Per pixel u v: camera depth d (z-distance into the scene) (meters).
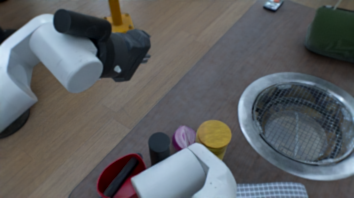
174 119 0.898
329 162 0.802
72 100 1.891
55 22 0.422
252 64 1.053
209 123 0.729
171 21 2.436
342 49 1.020
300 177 0.774
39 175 1.558
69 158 1.622
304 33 1.166
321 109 0.979
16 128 1.724
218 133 0.709
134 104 1.867
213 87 0.982
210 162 0.414
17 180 1.540
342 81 0.997
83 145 1.676
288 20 1.222
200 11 2.526
